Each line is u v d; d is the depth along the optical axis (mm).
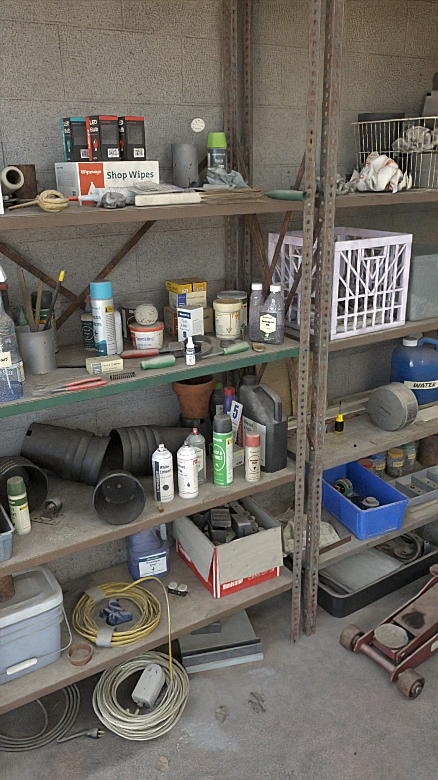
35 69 1837
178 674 2275
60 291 2045
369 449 2378
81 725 2129
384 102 2540
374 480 2767
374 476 2765
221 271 2367
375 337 2220
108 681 2202
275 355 2005
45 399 1641
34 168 1818
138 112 2031
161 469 1979
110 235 2101
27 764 1994
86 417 2247
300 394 2106
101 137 1723
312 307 2391
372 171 2161
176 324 2169
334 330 2125
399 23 2467
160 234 2193
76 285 2088
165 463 1974
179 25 2019
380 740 2057
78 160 1795
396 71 2527
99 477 2168
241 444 2280
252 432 2110
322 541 2550
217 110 2172
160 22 1985
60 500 1923
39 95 1863
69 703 2208
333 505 2696
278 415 2141
